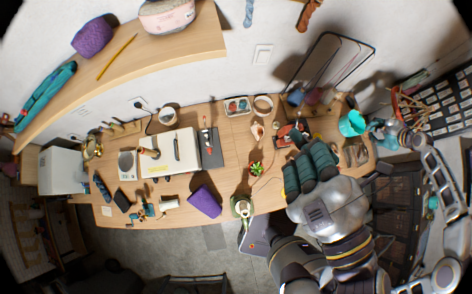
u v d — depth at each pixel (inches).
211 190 28.03
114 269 39.55
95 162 26.68
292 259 22.00
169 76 19.98
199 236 55.61
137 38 7.59
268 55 19.09
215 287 49.92
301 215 6.78
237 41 16.13
